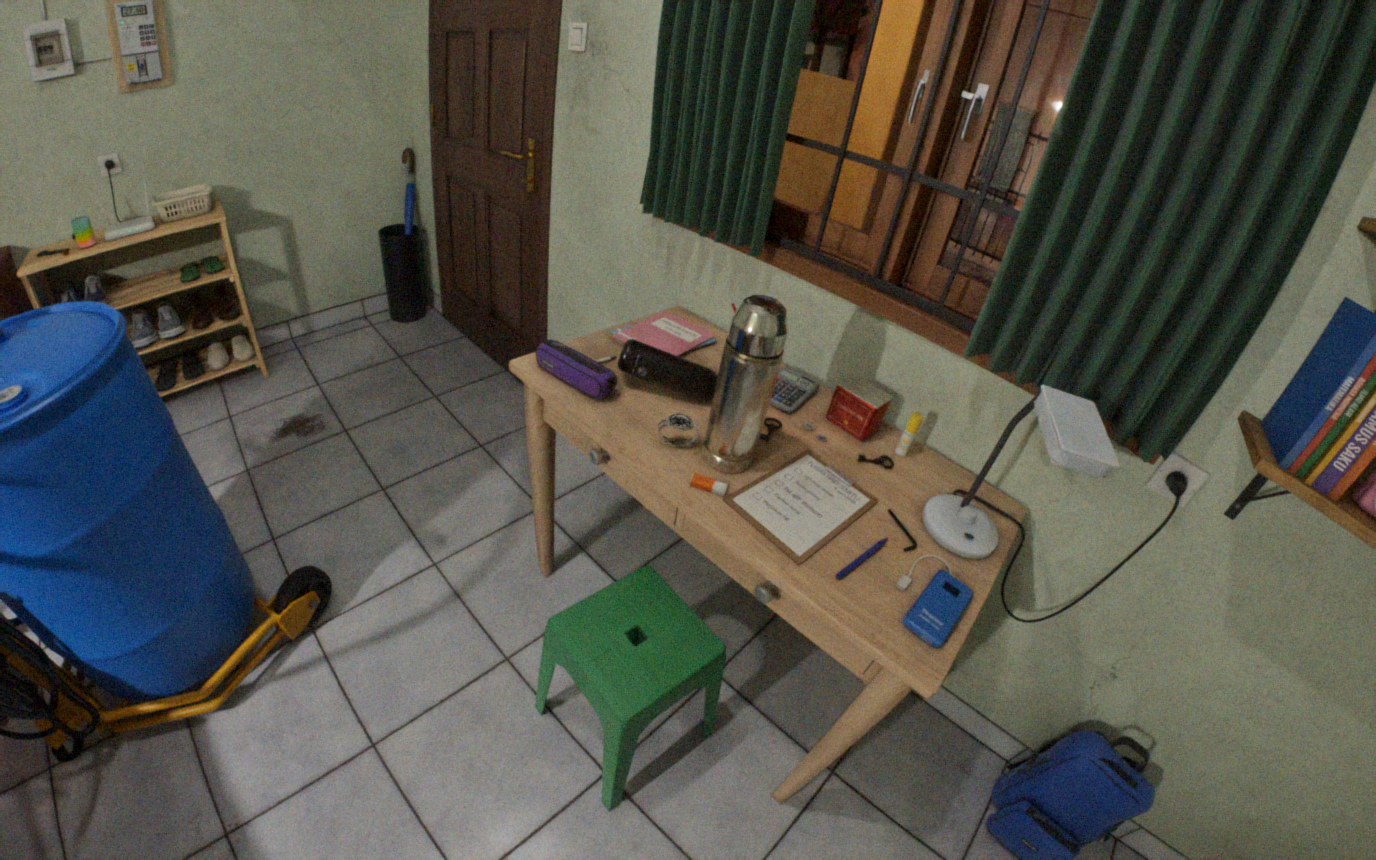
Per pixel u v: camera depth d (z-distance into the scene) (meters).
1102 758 0.876
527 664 1.315
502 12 1.517
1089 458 0.557
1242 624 0.725
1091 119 0.629
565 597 1.503
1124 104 0.609
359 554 1.480
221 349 1.937
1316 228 0.500
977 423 1.014
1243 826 0.768
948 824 1.082
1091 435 0.585
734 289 1.327
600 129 1.433
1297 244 0.502
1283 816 0.695
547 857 0.948
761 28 0.927
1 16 0.857
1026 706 1.130
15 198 1.164
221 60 1.514
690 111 1.110
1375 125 0.393
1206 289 0.591
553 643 0.970
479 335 2.450
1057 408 0.616
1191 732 0.836
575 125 1.497
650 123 1.304
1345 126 0.408
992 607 1.122
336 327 2.483
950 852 1.025
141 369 0.807
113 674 0.793
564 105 1.496
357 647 1.247
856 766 1.200
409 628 1.327
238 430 1.787
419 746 1.085
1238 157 0.494
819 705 1.333
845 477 0.957
